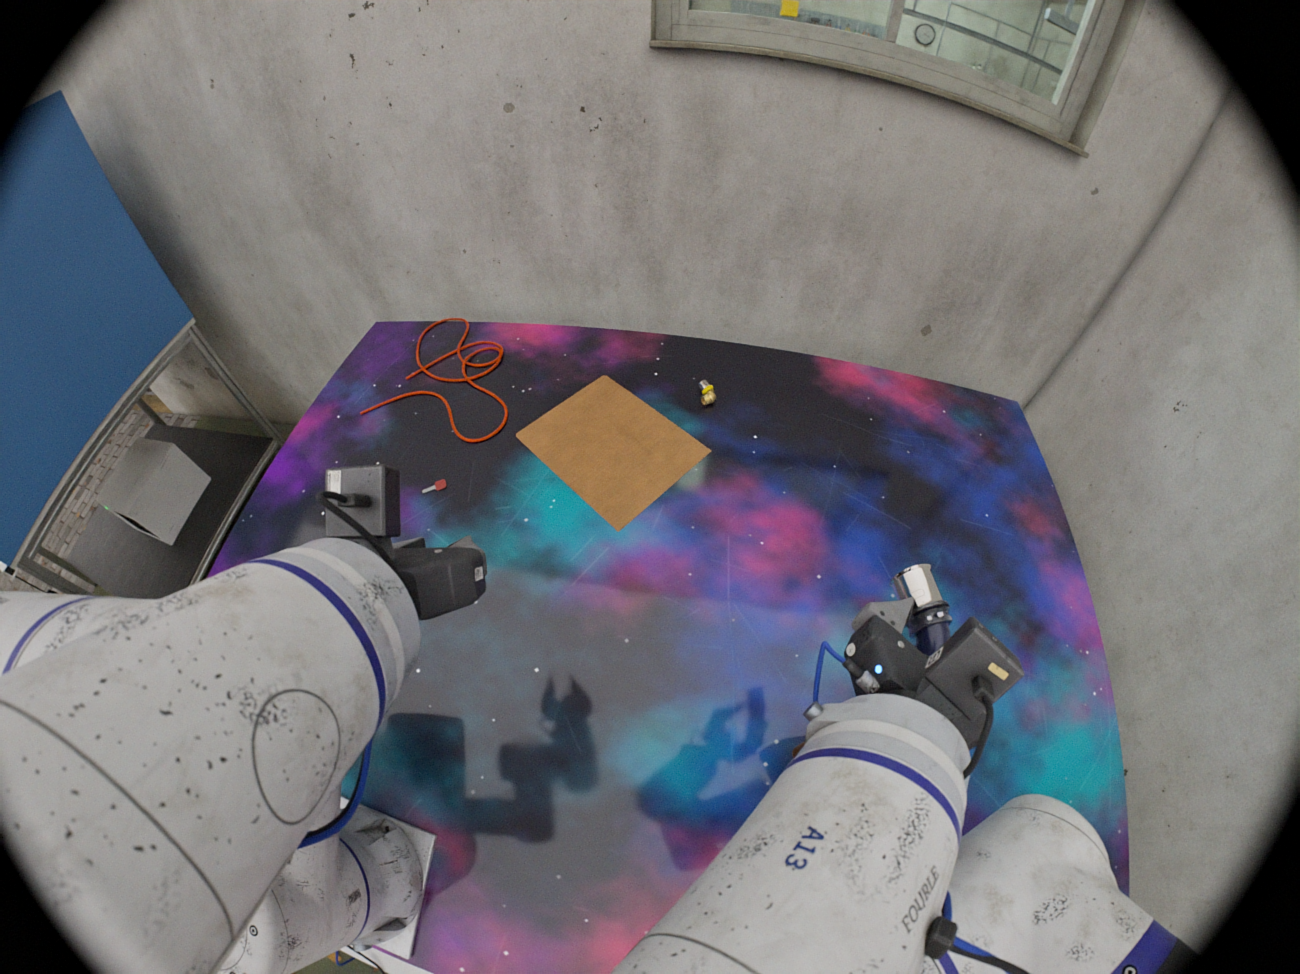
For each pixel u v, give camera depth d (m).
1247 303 0.366
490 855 0.470
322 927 0.255
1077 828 0.149
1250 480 0.392
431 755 0.543
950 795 0.143
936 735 0.171
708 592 0.691
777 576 0.705
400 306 1.294
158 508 1.264
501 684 0.607
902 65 0.590
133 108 0.590
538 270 1.139
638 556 0.726
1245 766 0.285
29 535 0.608
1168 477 0.605
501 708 0.587
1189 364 0.537
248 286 1.240
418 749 0.546
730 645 0.643
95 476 1.854
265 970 0.178
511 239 1.063
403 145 0.840
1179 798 0.399
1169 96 0.340
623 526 0.756
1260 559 0.357
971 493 0.796
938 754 0.160
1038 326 0.926
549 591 0.691
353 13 0.549
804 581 0.699
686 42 0.601
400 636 0.186
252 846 0.070
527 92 0.734
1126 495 0.731
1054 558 0.704
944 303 0.974
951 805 0.139
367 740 0.149
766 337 1.208
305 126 0.770
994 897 0.140
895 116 0.646
